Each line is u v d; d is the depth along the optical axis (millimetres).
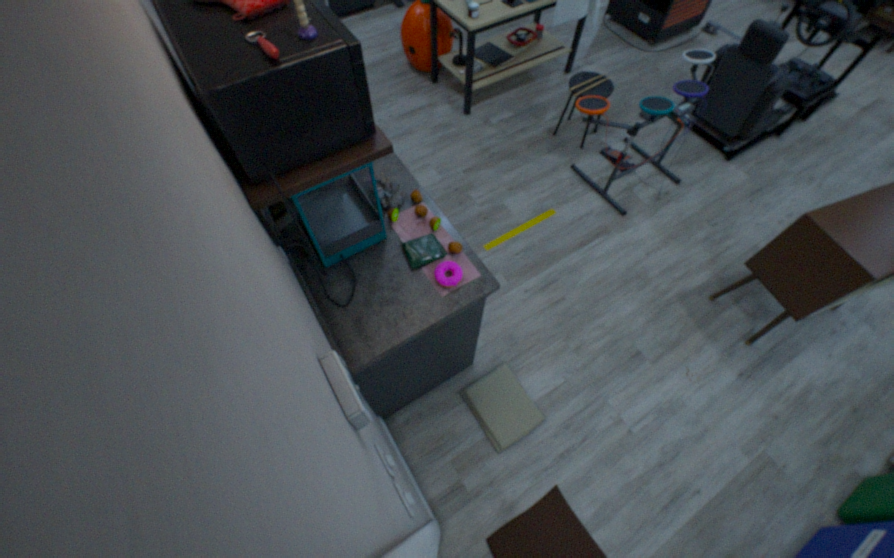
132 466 103
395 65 3744
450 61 3406
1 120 127
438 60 3435
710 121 3104
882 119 3371
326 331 1277
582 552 1791
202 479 132
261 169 981
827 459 2000
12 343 87
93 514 84
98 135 206
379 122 3320
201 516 121
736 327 2373
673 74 3695
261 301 431
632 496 1911
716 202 2884
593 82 2903
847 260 1691
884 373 2231
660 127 3308
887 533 1501
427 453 2007
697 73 3705
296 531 187
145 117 340
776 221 2795
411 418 2096
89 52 274
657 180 2995
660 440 2043
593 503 1895
